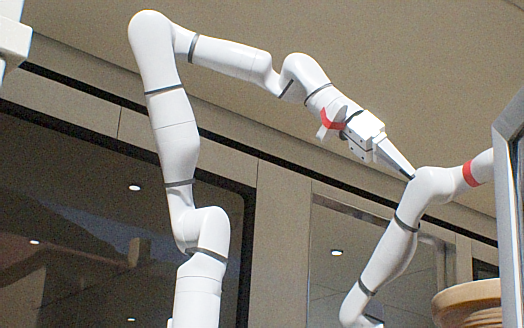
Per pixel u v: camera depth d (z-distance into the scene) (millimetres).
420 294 5346
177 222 1804
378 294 5401
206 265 1740
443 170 2163
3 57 937
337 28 3052
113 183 4028
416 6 2904
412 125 3683
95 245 4868
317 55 3222
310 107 1755
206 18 3045
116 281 5495
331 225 4352
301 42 3148
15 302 6130
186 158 1788
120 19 3084
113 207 4311
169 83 1774
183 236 1793
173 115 1774
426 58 3195
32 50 3200
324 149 3989
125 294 5761
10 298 6038
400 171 1661
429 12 2931
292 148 3866
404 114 3598
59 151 3739
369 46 3145
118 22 3103
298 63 1767
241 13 3004
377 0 2887
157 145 1797
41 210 4412
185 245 1797
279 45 3176
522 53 3125
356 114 1711
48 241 4855
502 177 951
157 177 3932
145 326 6544
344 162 4045
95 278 5463
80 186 4086
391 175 4166
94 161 3812
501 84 3331
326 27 3050
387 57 3205
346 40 3118
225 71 1804
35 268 5345
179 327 1698
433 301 1599
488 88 3364
